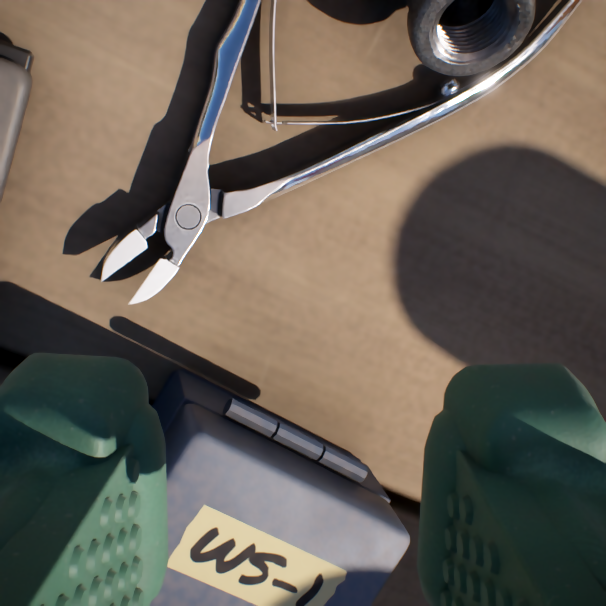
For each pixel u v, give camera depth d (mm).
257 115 217
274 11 205
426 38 195
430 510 105
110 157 212
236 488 195
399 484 253
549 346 251
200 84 212
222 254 224
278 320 232
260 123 217
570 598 76
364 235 231
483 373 101
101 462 96
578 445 95
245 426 214
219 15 209
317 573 205
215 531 197
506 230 239
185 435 192
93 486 91
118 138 211
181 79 211
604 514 90
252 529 198
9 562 79
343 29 216
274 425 212
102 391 97
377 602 262
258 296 229
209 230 222
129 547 101
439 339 243
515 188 236
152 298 224
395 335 240
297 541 202
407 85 223
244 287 228
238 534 198
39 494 89
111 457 97
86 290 220
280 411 239
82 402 95
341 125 222
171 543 196
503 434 94
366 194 228
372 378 242
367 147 217
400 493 256
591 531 85
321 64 217
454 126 228
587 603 75
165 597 199
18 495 89
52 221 213
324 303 234
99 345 224
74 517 86
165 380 230
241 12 203
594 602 75
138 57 208
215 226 222
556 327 250
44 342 221
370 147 217
